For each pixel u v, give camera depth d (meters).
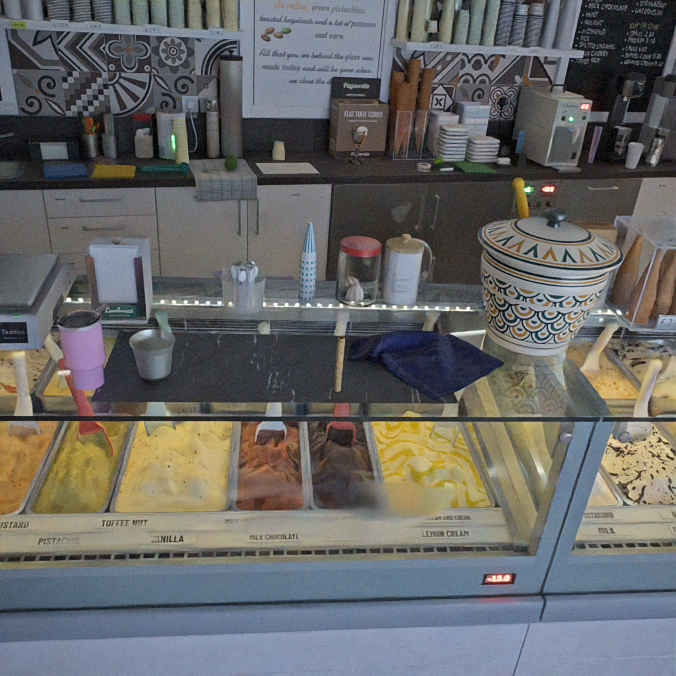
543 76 4.074
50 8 2.937
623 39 4.110
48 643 1.322
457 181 3.622
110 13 3.029
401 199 3.572
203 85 3.492
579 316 1.259
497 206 3.784
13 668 1.349
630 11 4.034
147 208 3.194
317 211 3.477
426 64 3.810
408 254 1.419
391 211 3.588
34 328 1.161
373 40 3.642
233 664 1.410
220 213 3.319
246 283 1.376
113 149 3.375
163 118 3.330
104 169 3.176
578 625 1.456
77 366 1.071
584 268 1.175
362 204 3.514
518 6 3.612
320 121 3.760
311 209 3.461
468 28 3.606
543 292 1.211
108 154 3.380
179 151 3.337
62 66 3.249
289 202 3.404
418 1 3.426
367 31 3.609
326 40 3.565
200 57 3.422
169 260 3.355
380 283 1.584
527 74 4.035
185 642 1.360
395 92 3.718
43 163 3.213
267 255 3.510
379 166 3.632
